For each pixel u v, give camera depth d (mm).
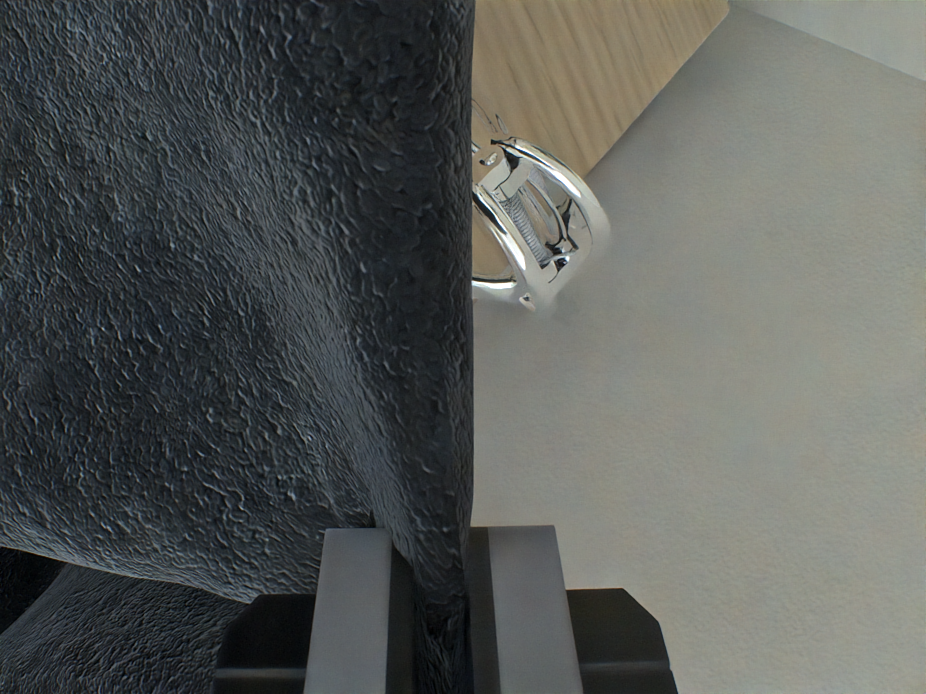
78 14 108
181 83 102
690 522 307
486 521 327
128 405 119
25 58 115
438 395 94
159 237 114
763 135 353
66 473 122
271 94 93
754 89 362
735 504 305
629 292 344
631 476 318
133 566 125
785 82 359
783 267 331
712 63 372
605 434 326
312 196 94
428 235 92
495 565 101
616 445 324
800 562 292
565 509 320
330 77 90
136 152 112
